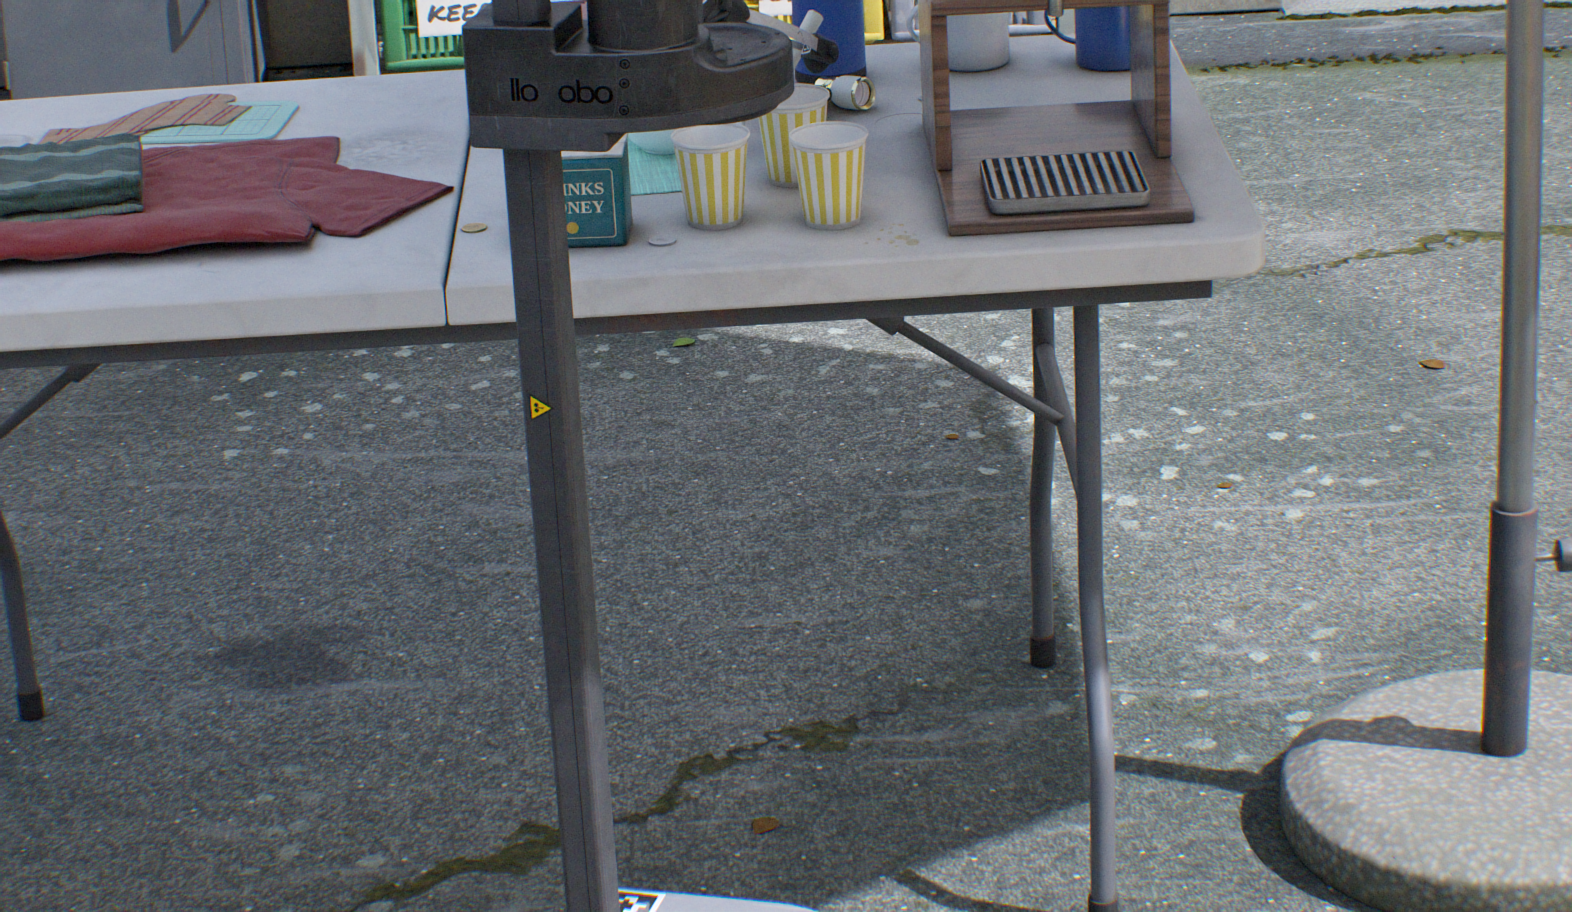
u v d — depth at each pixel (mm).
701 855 3613
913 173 3358
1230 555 4246
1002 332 5015
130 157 3393
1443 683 3704
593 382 4916
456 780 3799
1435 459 4485
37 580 4358
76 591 4322
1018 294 3189
